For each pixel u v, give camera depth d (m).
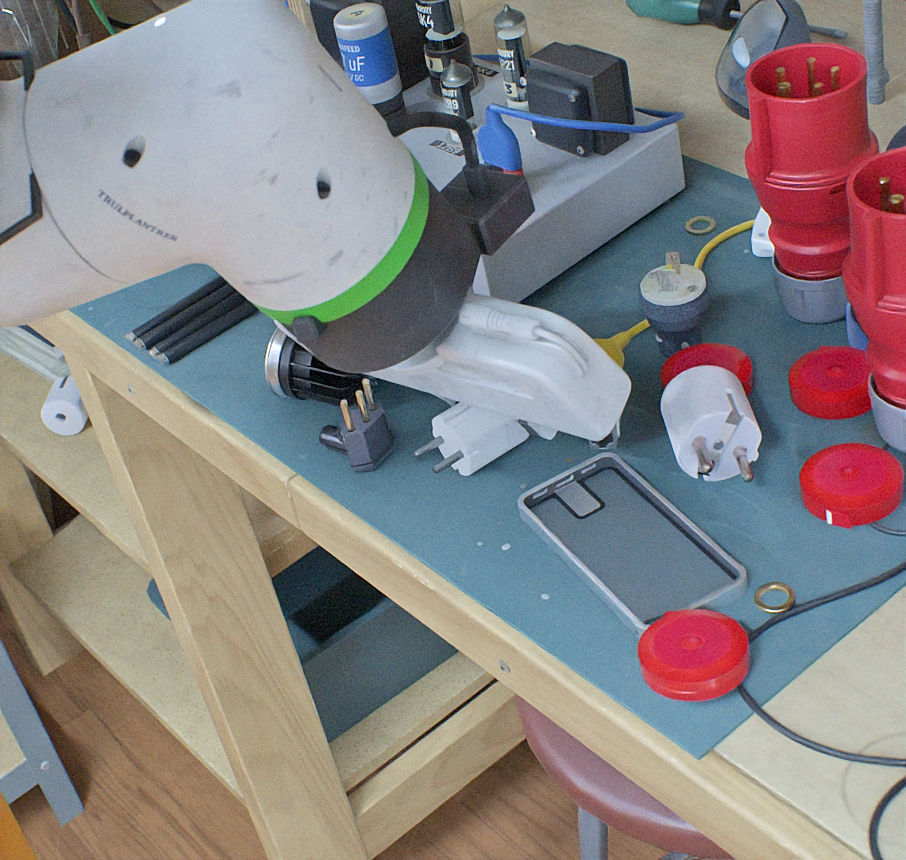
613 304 1.040
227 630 1.496
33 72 0.740
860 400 0.904
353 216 0.741
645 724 0.778
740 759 0.752
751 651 0.797
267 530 1.545
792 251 0.948
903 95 1.170
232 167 0.696
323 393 0.995
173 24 0.704
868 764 0.736
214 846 1.942
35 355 1.799
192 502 1.414
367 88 1.130
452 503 0.924
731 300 1.019
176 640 1.946
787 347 0.972
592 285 1.061
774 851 0.724
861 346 0.948
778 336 0.982
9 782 1.938
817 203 0.915
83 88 0.714
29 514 2.108
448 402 0.958
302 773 1.630
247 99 0.685
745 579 0.823
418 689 1.810
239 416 1.027
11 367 1.849
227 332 1.102
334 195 0.728
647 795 1.073
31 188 0.718
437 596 0.879
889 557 0.826
